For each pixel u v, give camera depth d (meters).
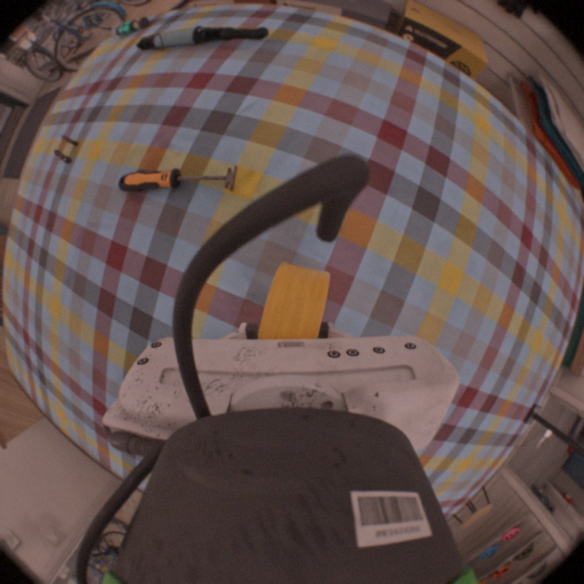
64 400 0.373
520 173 0.267
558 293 0.295
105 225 0.311
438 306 0.312
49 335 0.348
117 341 0.338
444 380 0.089
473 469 0.364
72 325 0.340
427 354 0.121
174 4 0.657
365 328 0.320
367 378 0.114
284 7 0.229
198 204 0.304
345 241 0.305
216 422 0.052
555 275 0.290
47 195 0.304
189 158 0.294
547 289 0.296
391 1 0.240
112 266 0.320
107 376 0.350
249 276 0.316
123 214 0.308
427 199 0.291
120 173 0.298
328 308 0.318
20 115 0.819
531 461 1.270
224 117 0.283
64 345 0.348
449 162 0.279
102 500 0.899
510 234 0.288
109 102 0.273
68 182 0.300
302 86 0.271
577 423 1.215
